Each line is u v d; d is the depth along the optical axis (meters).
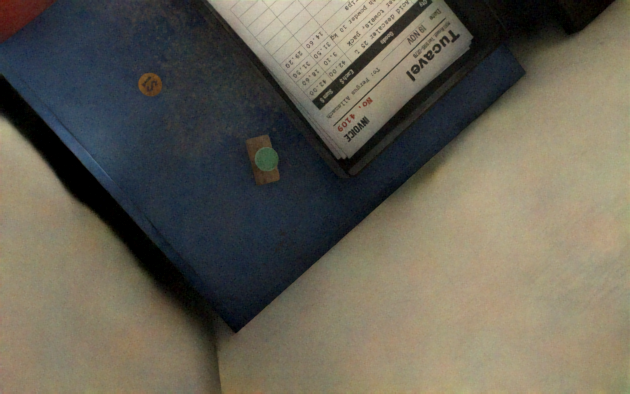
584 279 0.315
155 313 0.576
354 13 0.697
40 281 0.372
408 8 0.709
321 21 0.690
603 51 0.613
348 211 0.715
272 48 0.680
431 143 0.731
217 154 0.682
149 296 0.610
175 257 0.678
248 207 0.692
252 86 0.687
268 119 0.692
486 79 0.741
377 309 0.473
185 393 0.462
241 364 0.597
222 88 0.680
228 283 0.691
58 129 0.649
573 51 0.691
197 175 0.679
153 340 0.497
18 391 0.252
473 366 0.321
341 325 0.498
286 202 0.700
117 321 0.449
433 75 0.719
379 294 0.496
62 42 0.645
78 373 0.318
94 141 0.656
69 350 0.331
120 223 0.789
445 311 0.393
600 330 0.275
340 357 0.447
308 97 0.691
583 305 0.298
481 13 0.696
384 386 0.368
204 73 0.676
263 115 0.690
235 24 0.671
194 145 0.677
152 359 0.454
